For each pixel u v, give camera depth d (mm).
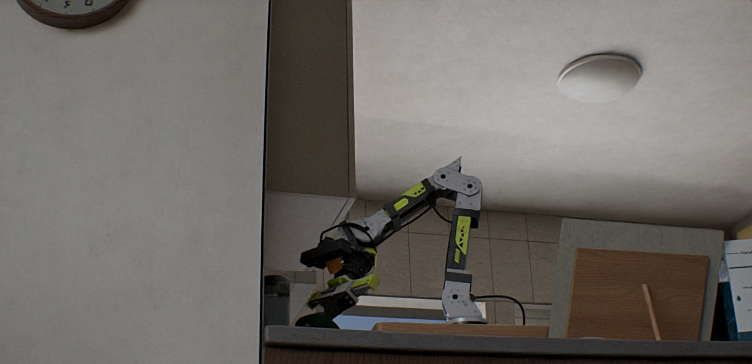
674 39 4084
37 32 1805
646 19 3941
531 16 3917
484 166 5220
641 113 4704
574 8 3866
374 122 4730
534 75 4353
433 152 5049
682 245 2063
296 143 2539
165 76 1838
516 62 4247
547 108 4640
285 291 2164
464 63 4247
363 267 2046
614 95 4373
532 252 5728
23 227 1631
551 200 5673
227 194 1766
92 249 1650
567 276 1996
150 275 1659
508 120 4745
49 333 1564
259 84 1886
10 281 1583
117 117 1773
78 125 1744
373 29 3984
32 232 1632
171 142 1781
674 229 2056
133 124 1776
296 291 3737
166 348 1610
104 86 1794
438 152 5050
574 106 4627
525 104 4599
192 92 1839
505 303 5531
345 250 1969
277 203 2533
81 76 1789
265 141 1848
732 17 3924
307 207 2562
